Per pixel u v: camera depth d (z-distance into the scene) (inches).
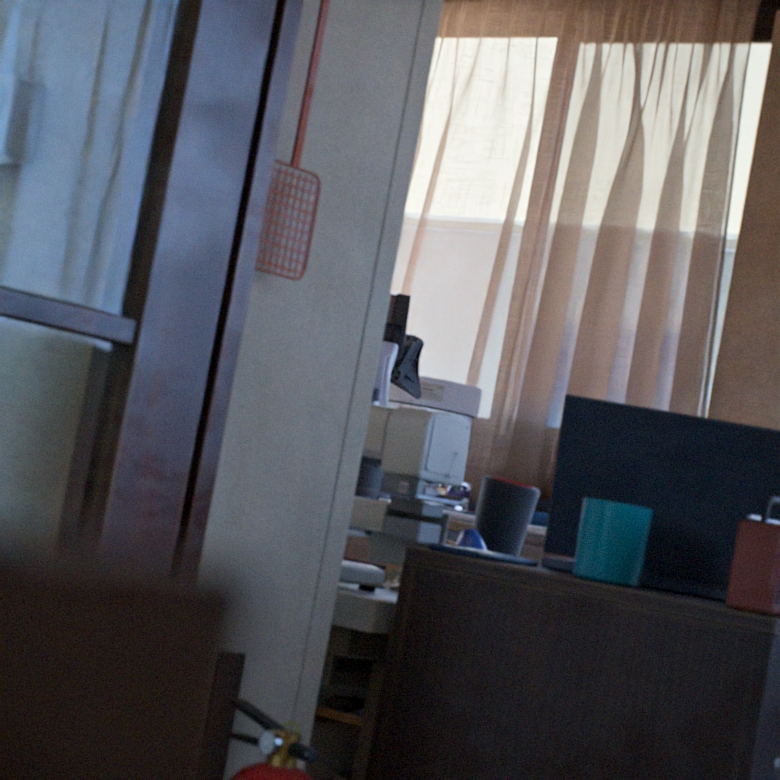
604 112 216.58
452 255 226.49
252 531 89.79
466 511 193.12
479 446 220.30
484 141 226.33
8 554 6.28
